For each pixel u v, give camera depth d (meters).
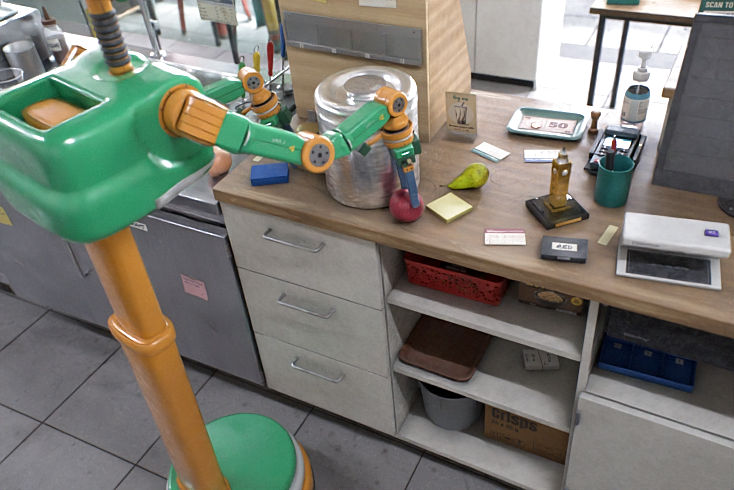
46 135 1.108
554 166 1.496
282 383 2.197
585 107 1.912
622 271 1.398
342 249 1.678
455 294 1.728
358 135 1.370
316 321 1.910
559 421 1.742
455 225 1.565
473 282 1.671
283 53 2.031
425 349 1.947
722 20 1.275
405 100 1.405
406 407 2.116
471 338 1.966
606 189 1.545
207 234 1.886
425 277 1.737
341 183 1.612
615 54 4.122
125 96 1.183
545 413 1.762
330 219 1.620
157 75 1.221
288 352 2.072
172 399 1.586
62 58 2.487
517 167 1.722
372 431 2.238
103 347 2.616
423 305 1.716
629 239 1.356
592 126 1.799
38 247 2.373
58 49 2.466
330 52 1.816
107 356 2.579
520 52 3.762
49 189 1.158
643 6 2.832
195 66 2.428
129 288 1.389
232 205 1.773
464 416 2.048
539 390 1.817
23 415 2.404
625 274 1.393
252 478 1.935
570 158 1.733
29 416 2.402
